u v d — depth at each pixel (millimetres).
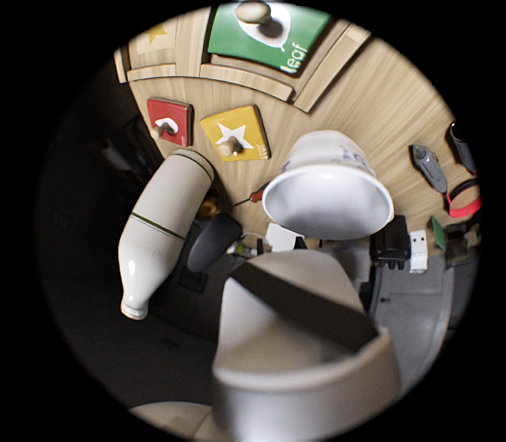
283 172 60
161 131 92
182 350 1293
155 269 116
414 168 59
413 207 95
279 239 306
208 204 242
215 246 362
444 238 65
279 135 105
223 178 202
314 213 117
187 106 80
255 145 113
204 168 161
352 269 255
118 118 570
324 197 117
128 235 101
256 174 172
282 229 314
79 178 731
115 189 1519
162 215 122
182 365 963
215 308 2183
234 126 96
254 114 82
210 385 780
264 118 91
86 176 876
